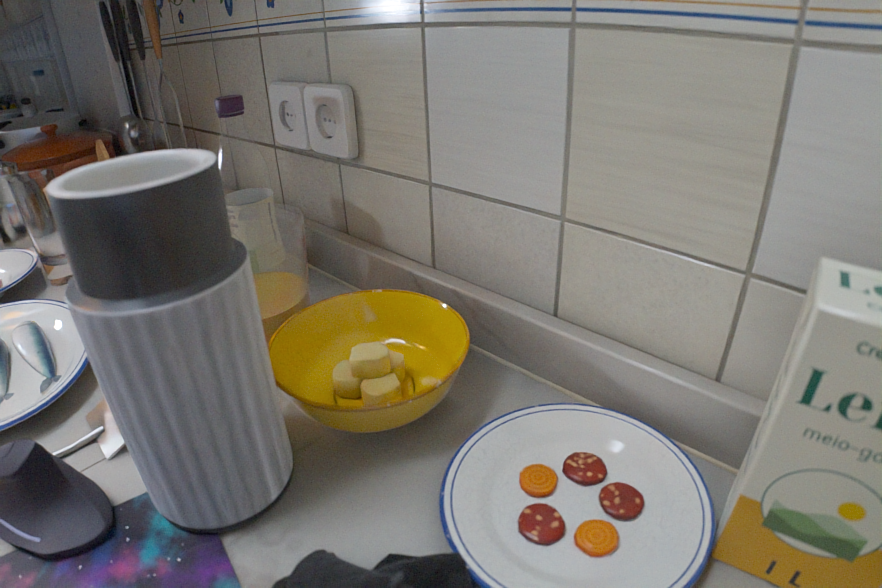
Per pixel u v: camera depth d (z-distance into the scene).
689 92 0.305
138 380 0.257
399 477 0.374
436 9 0.411
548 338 0.444
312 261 0.679
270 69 0.615
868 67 0.232
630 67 0.325
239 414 0.299
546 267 0.443
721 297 0.344
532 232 0.438
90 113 1.245
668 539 0.305
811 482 0.238
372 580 0.247
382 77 0.487
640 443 0.378
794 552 0.260
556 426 0.401
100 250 0.228
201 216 0.254
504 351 0.489
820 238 0.283
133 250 0.232
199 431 0.282
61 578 0.286
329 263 0.650
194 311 0.256
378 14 0.457
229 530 0.325
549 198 0.413
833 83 0.247
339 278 0.647
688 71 0.300
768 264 0.312
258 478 0.325
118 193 0.220
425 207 0.519
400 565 0.271
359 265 0.603
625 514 0.325
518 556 0.307
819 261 0.244
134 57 0.947
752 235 0.312
